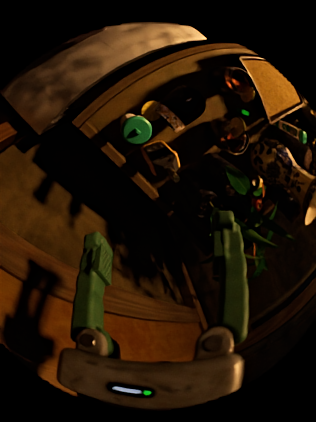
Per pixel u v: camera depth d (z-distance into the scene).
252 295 1.130
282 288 0.896
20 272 0.171
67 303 0.223
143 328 0.327
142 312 0.350
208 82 0.300
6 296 0.131
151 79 0.285
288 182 0.316
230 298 0.071
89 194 1.323
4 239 0.171
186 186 0.421
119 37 0.174
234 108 0.355
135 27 0.145
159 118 0.356
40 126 0.294
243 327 0.055
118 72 0.656
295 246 3.361
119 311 0.296
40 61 0.147
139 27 0.146
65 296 0.218
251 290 1.161
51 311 0.186
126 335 0.273
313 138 0.285
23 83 0.179
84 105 0.754
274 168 0.340
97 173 1.223
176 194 0.517
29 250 0.209
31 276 0.185
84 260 0.124
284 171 0.318
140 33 0.171
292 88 0.211
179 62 0.257
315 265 0.416
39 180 1.118
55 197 1.258
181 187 0.446
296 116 0.334
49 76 0.208
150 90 0.304
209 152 0.444
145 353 0.267
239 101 0.339
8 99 0.188
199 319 0.578
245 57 0.176
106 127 0.347
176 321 0.442
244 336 0.051
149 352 0.277
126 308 0.318
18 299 0.148
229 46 0.168
